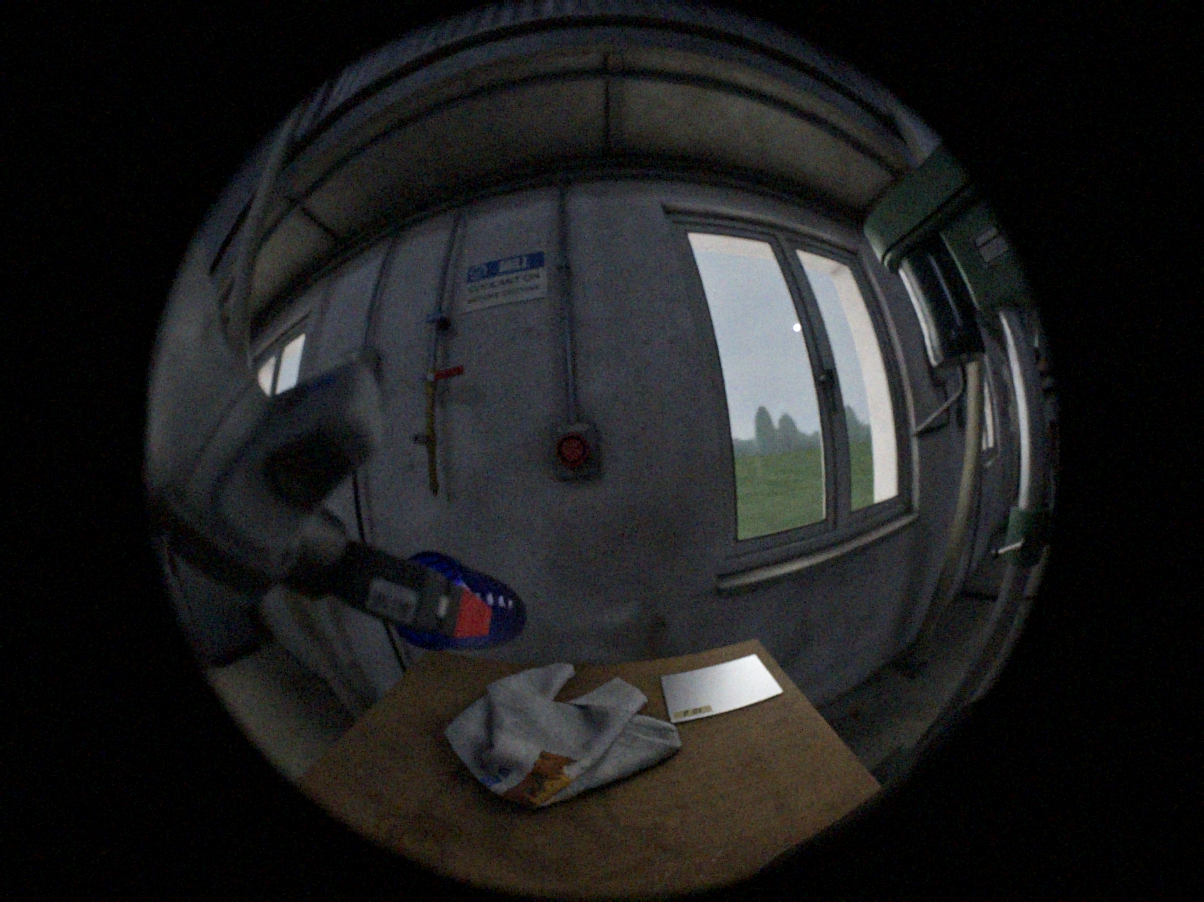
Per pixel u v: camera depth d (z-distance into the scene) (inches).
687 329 22.95
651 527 22.25
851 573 21.32
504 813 2.89
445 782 3.69
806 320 25.02
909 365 22.17
